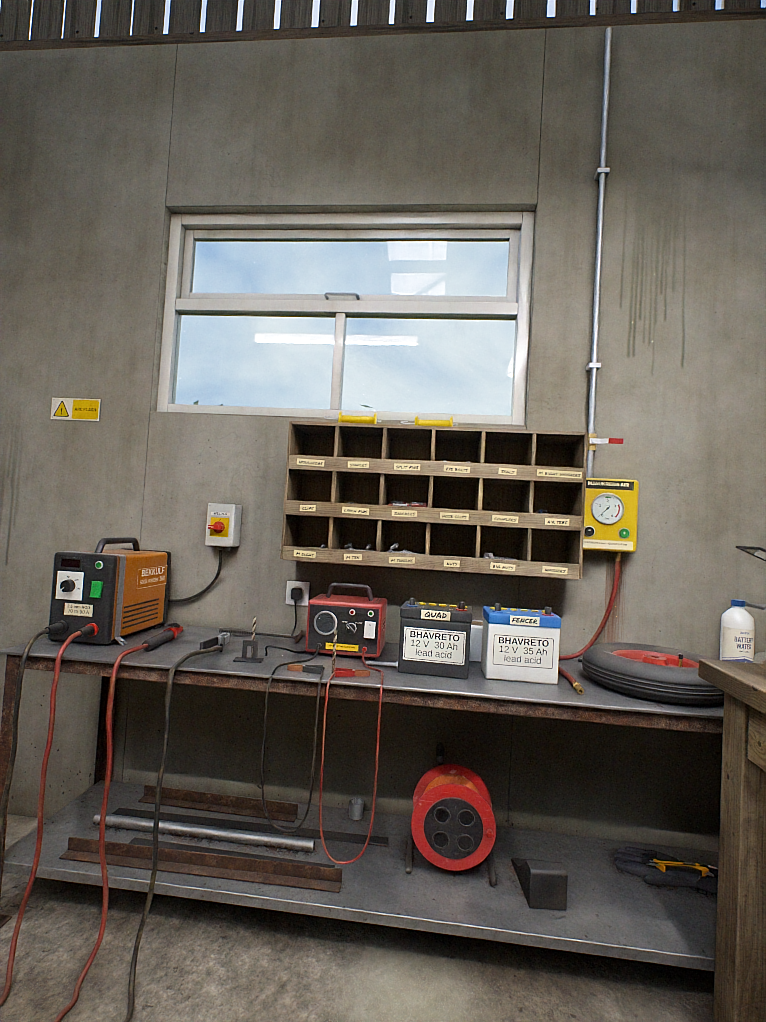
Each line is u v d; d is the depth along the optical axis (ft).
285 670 4.785
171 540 6.546
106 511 6.653
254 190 6.629
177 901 5.300
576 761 5.936
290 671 4.762
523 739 6.006
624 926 4.494
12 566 6.754
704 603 5.866
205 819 5.685
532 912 4.597
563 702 4.341
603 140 6.059
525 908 4.642
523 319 6.356
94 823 5.468
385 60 6.523
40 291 6.879
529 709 4.413
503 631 4.874
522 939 4.353
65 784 6.555
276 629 6.360
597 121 6.218
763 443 5.873
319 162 6.556
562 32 6.307
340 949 4.820
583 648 5.850
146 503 6.601
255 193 6.626
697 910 4.744
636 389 6.041
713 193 6.045
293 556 5.700
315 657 5.310
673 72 6.150
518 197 6.277
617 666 4.633
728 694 3.937
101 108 6.900
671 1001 4.475
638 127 6.165
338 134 6.545
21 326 6.886
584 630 5.987
